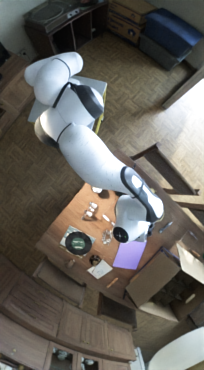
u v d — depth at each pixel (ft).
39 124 1.293
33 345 2.855
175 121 5.464
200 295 2.479
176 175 2.720
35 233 5.534
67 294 2.803
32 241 5.549
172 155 5.537
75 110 1.203
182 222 3.152
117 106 5.362
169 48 4.128
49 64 1.322
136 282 2.618
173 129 5.480
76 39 4.644
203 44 3.677
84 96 1.161
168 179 3.123
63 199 5.494
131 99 5.362
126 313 3.193
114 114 5.378
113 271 3.165
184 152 5.547
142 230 1.943
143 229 1.954
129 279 3.183
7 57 3.083
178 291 2.805
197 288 2.711
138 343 6.209
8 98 3.888
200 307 5.604
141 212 1.658
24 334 3.088
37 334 3.448
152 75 5.320
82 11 3.054
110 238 3.112
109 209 3.074
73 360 3.013
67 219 3.058
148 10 3.207
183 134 5.504
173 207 3.121
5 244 5.522
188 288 2.734
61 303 5.341
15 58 3.351
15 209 5.453
